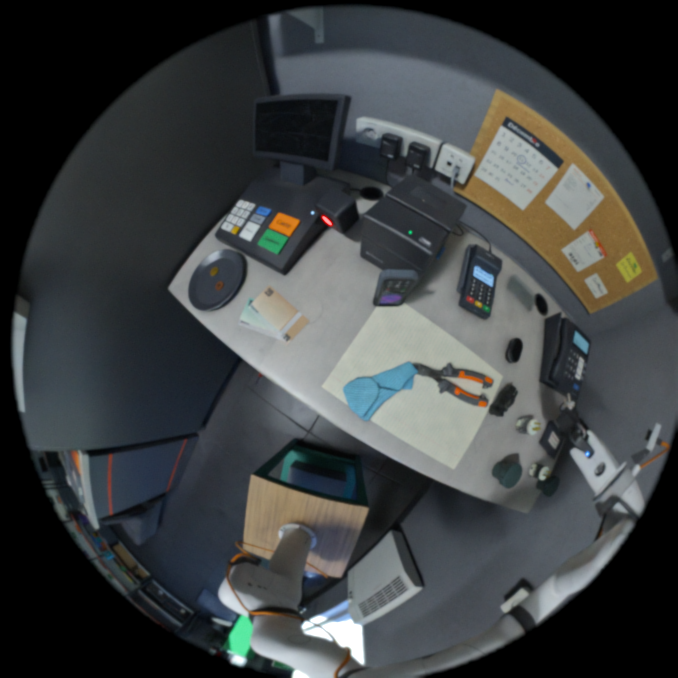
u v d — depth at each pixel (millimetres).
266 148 340
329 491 796
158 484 725
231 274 452
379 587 468
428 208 332
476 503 575
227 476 1015
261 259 435
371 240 378
